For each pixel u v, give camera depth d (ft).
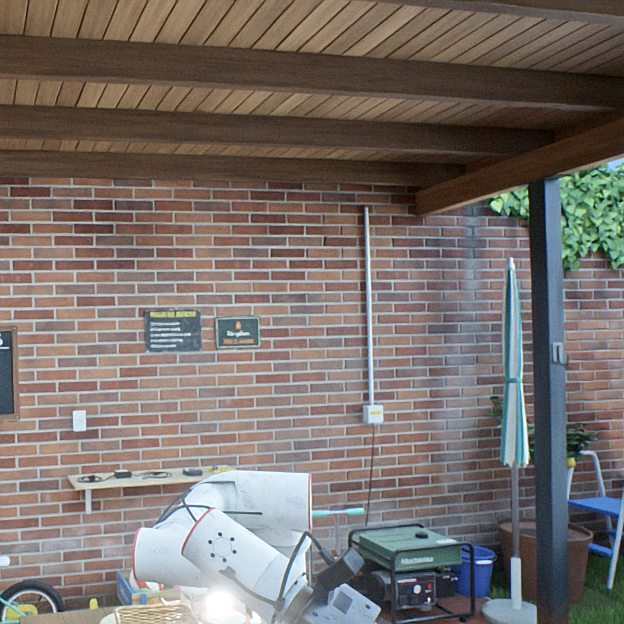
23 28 6.789
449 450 13.199
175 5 6.391
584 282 13.782
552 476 9.992
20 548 11.641
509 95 8.001
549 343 9.975
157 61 7.186
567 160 9.564
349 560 2.250
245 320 12.365
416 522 12.484
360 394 12.823
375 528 12.301
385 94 7.729
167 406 12.115
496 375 13.406
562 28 6.980
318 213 12.669
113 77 7.099
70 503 11.801
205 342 12.246
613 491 13.937
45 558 11.724
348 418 12.775
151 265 12.051
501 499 13.440
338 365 12.737
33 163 11.014
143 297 12.028
